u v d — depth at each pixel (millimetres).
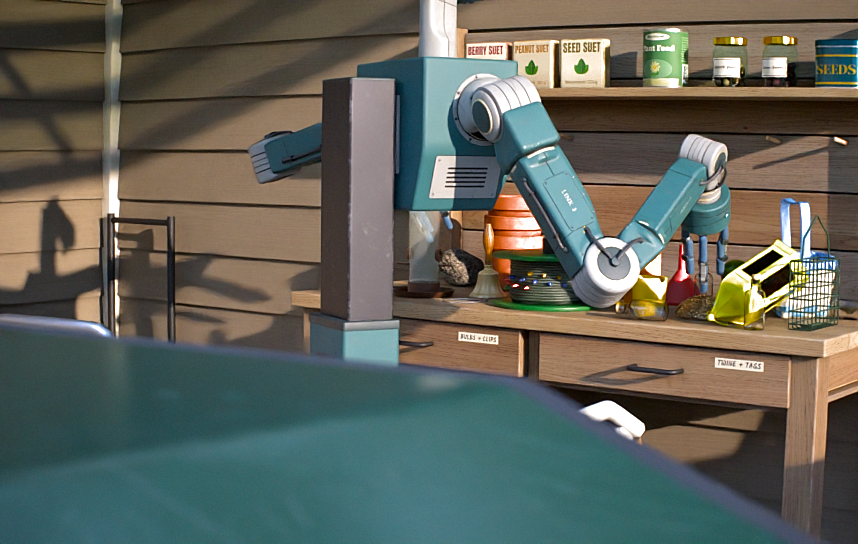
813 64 3055
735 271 2726
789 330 2648
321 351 2634
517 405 289
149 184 4361
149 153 4366
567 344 2845
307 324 3258
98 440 231
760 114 3138
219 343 4215
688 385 2691
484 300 3099
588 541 240
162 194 4325
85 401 271
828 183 3052
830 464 3118
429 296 3153
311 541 212
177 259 4312
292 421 252
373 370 317
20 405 265
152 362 329
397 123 2596
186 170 4264
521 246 3297
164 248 4331
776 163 3123
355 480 236
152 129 4343
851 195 3023
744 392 2623
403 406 272
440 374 310
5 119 4116
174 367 321
